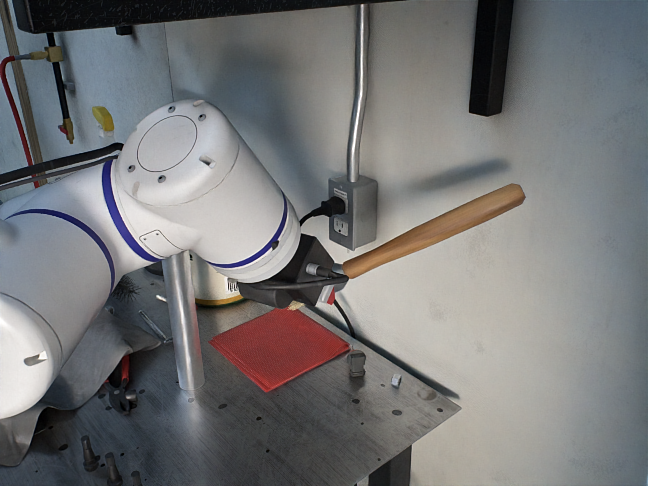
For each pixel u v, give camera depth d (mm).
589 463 810
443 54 801
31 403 391
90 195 498
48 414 919
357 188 944
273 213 545
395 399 939
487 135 785
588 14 643
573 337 773
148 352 1056
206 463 827
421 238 660
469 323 905
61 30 400
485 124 782
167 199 464
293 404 932
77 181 511
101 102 1790
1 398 385
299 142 1100
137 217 492
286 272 619
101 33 1645
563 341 786
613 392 751
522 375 855
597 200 695
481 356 905
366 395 948
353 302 1113
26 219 449
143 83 1532
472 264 867
